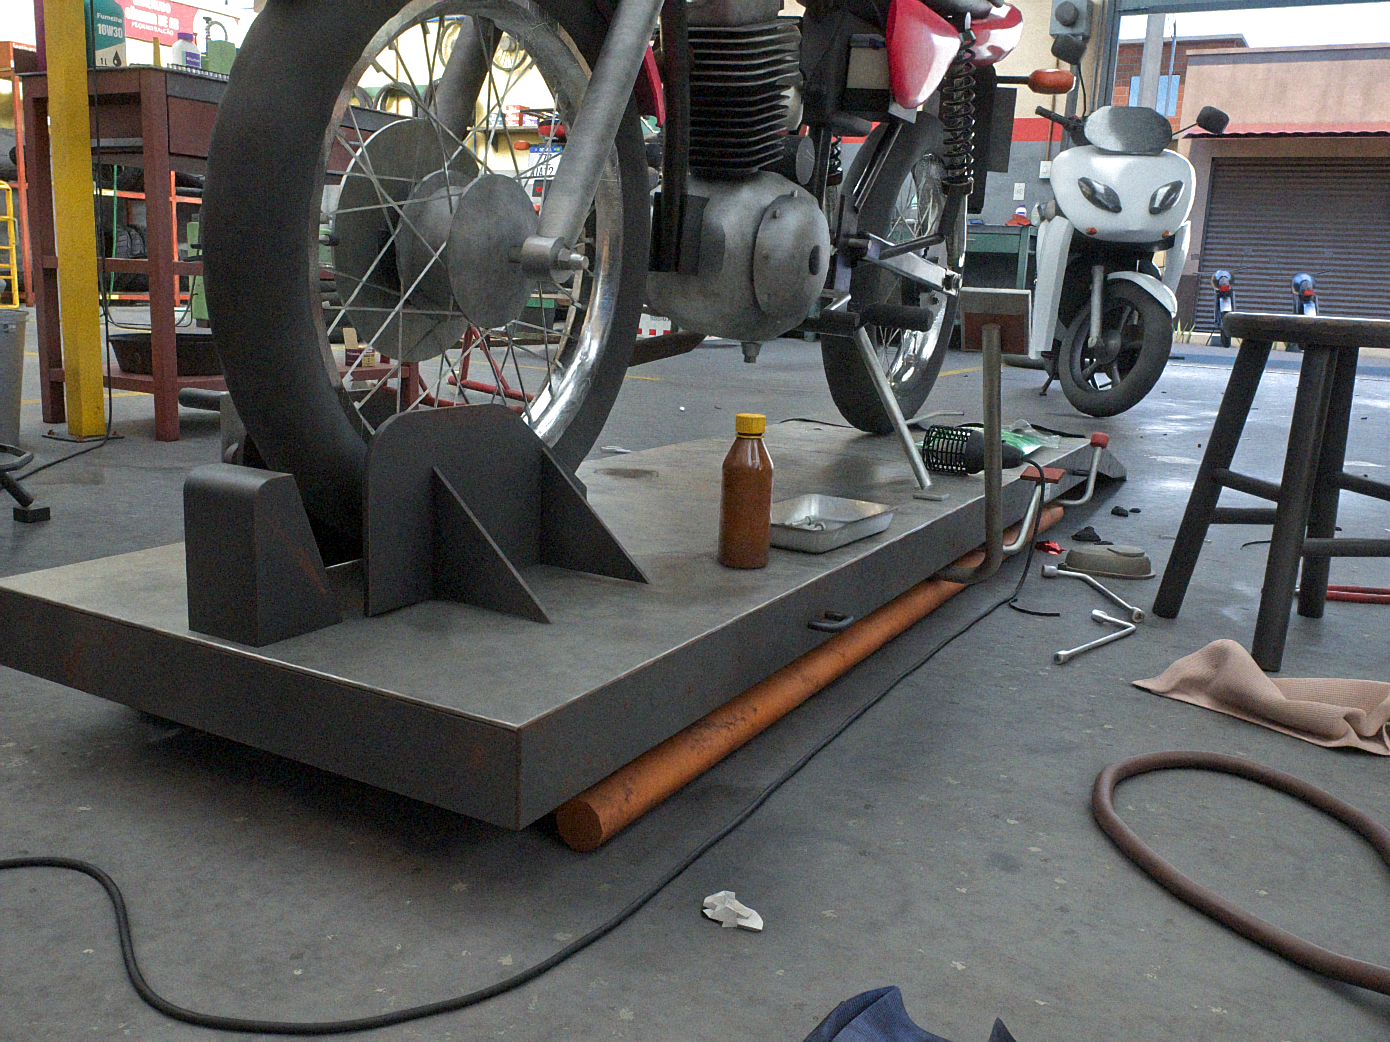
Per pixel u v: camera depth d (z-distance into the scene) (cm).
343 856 90.2
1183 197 411.3
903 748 116.4
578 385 135.0
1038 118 845.2
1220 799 107.9
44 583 105.3
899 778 109.3
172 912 81.3
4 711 114.9
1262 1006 76.4
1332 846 99.5
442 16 107.7
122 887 84.2
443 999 73.2
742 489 120.7
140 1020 69.7
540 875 88.8
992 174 866.6
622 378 140.0
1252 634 162.1
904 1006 74.7
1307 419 144.3
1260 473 315.4
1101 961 80.7
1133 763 111.6
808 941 81.6
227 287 91.3
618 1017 72.2
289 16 90.5
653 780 98.0
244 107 89.0
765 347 786.9
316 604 95.3
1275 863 96.0
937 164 231.2
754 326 162.7
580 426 134.8
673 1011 73.1
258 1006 71.6
